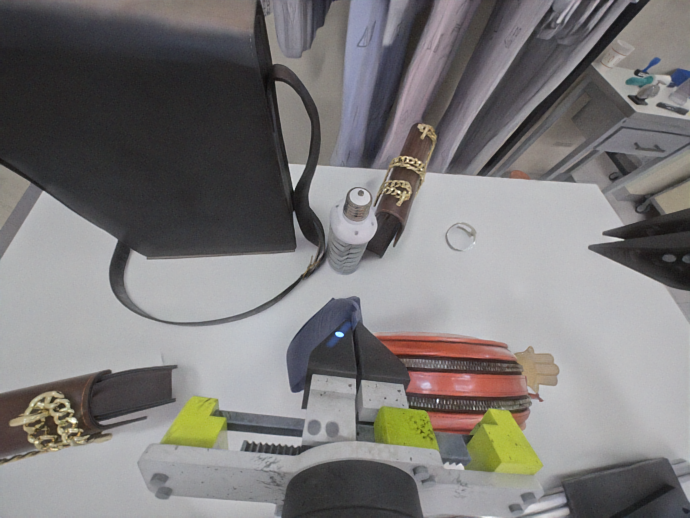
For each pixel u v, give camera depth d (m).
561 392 0.386
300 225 0.385
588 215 0.595
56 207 0.387
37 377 0.289
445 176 0.572
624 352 0.438
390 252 0.452
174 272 0.372
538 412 0.367
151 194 0.254
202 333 0.341
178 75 0.152
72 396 0.181
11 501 0.242
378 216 0.325
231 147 0.213
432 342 0.200
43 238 0.362
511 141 0.904
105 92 0.156
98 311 0.332
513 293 0.456
